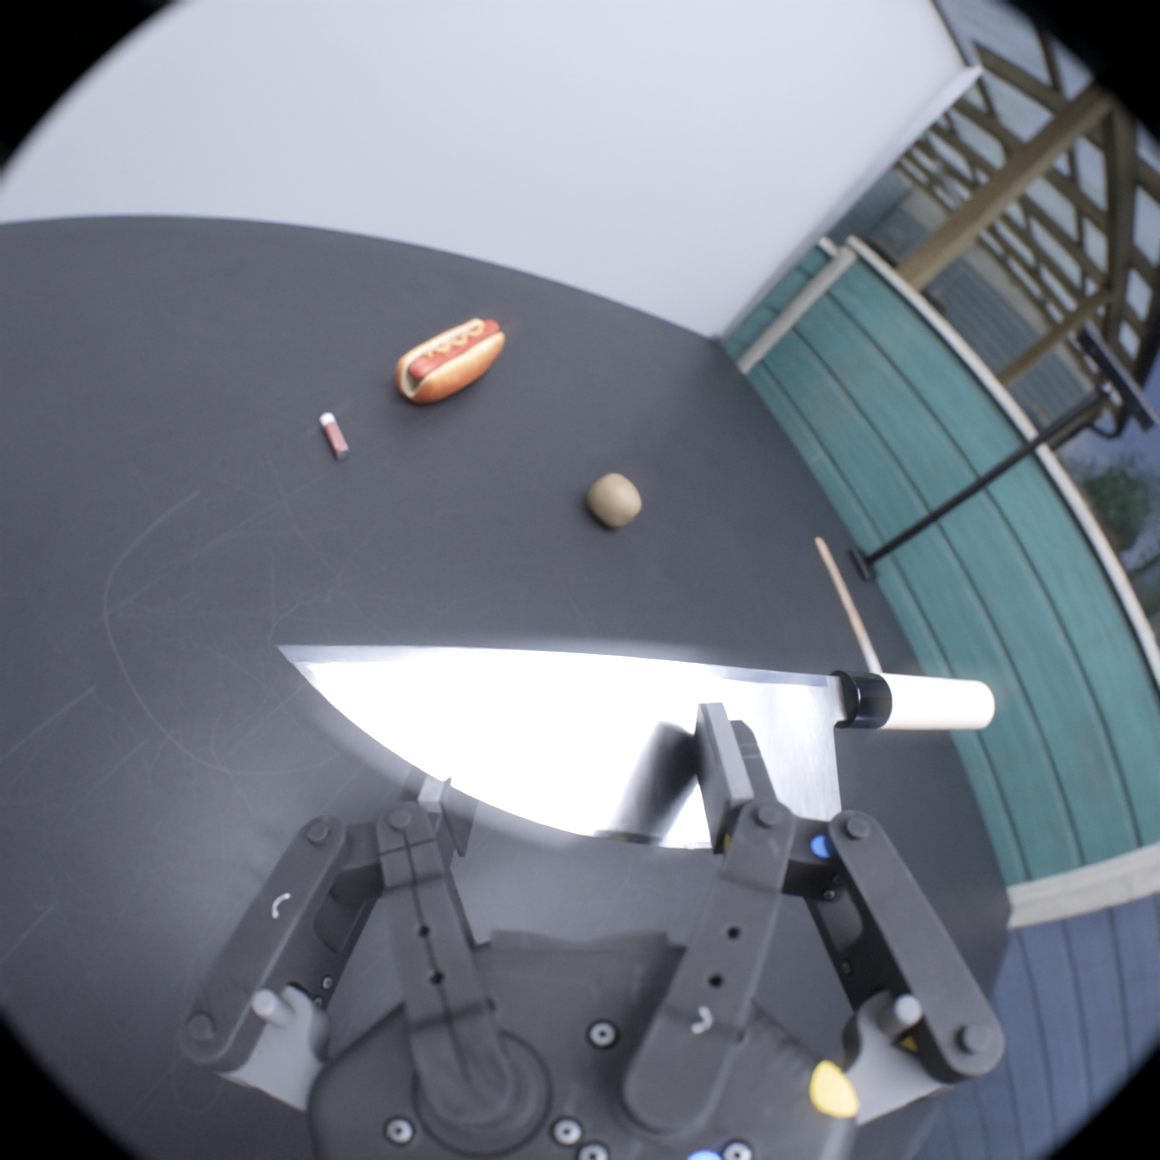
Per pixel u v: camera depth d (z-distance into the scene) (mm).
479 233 602
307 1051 53
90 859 149
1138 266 996
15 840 126
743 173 615
